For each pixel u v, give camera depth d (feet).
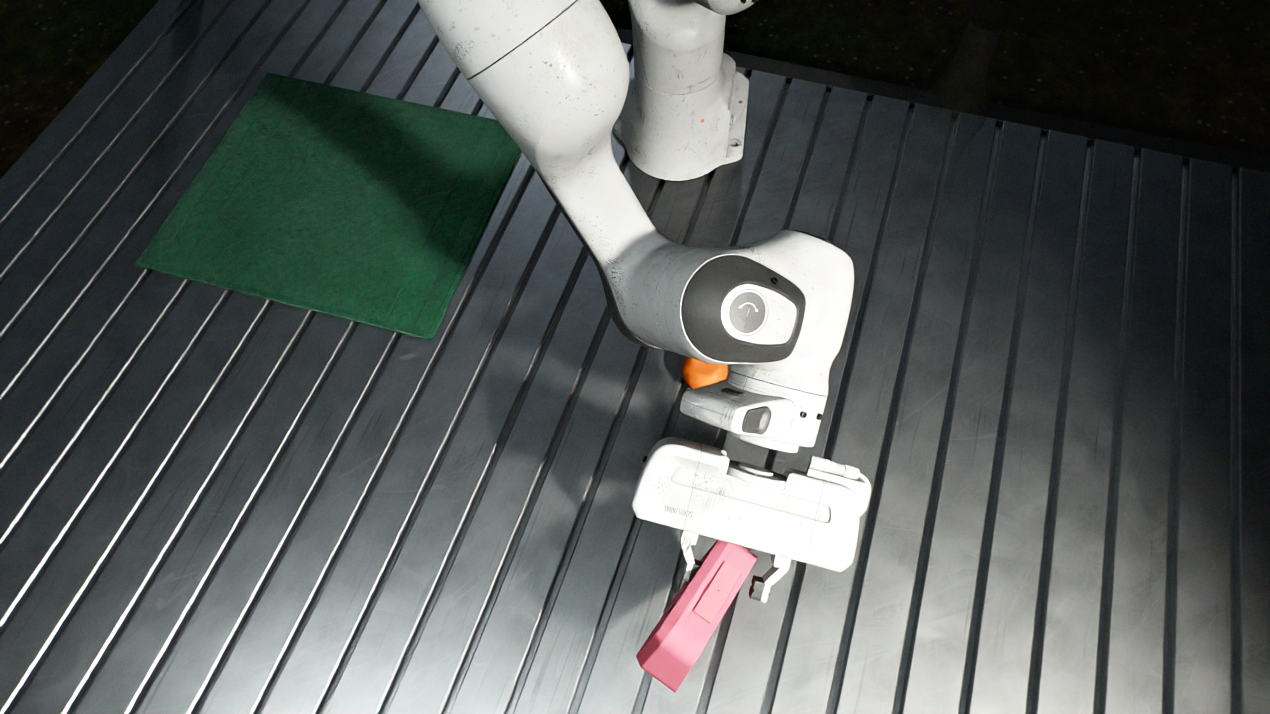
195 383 3.328
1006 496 2.974
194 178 3.828
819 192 3.663
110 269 3.615
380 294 3.481
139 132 3.998
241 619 2.883
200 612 2.893
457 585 2.900
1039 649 2.744
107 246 3.676
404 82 4.092
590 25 1.868
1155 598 2.789
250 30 4.314
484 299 3.465
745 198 3.700
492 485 3.071
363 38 4.254
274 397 3.284
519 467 3.100
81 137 3.996
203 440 3.207
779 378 2.318
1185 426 3.074
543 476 3.121
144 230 3.711
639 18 3.137
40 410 3.298
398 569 2.935
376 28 4.286
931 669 2.709
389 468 3.120
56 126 4.037
